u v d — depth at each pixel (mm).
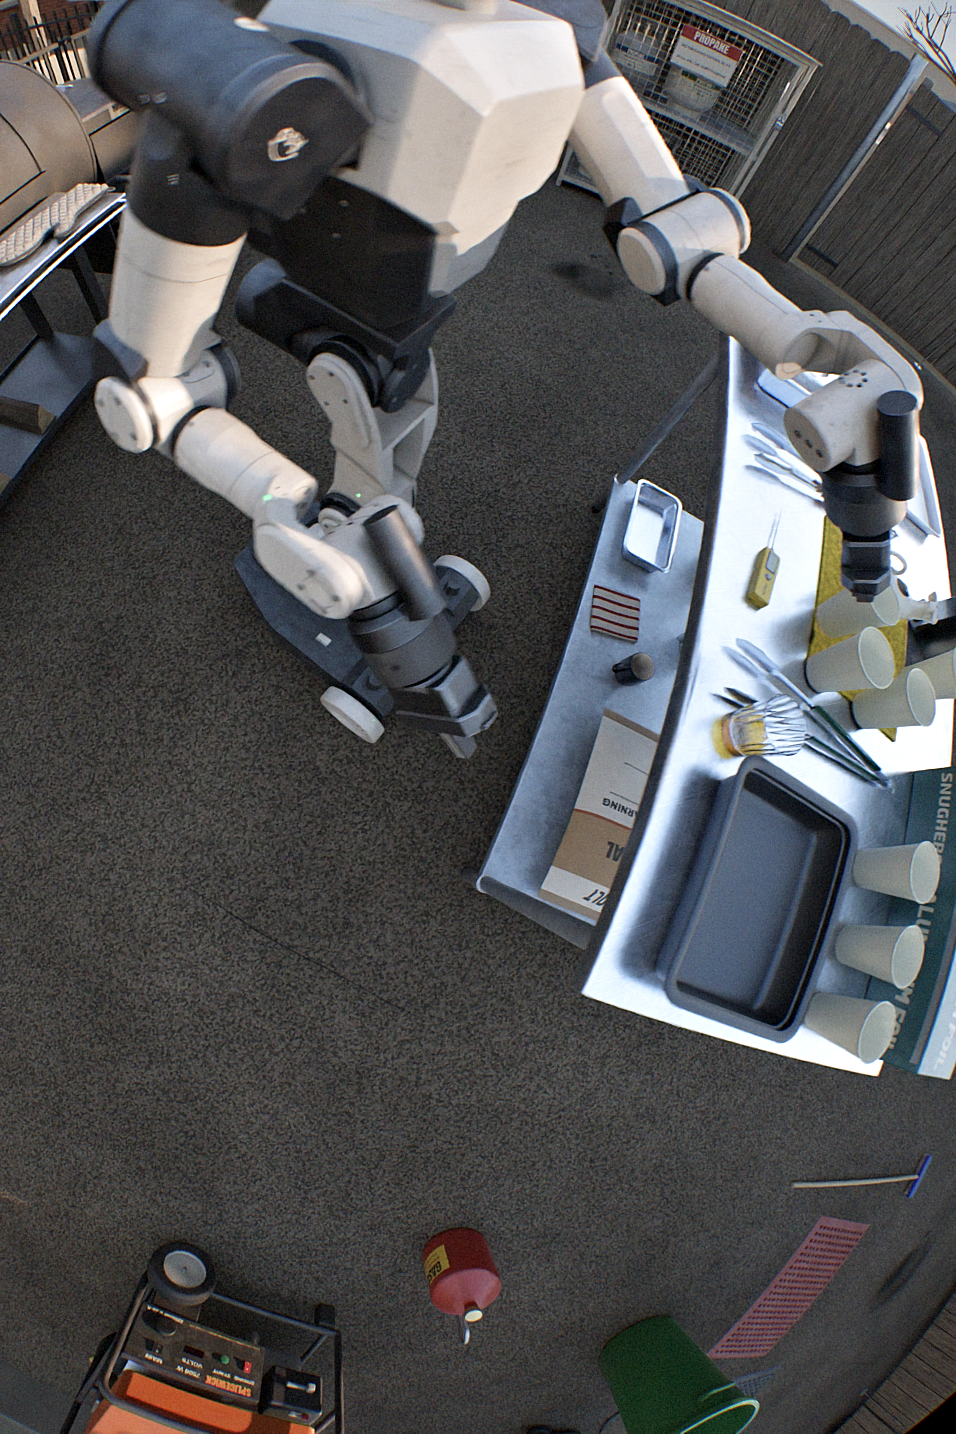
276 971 1328
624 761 1152
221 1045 1275
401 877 1389
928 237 1319
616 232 370
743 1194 1098
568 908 1134
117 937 1339
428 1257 1055
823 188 1581
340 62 182
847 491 315
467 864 1397
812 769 563
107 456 1687
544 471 1686
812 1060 469
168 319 320
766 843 540
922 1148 1031
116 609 1554
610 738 1193
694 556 1405
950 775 485
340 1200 1160
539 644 1541
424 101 198
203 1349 762
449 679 463
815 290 2173
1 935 1326
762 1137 1154
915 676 491
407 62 175
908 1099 1117
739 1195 1098
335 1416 622
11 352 1836
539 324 1872
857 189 1425
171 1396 591
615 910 535
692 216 310
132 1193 1146
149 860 1390
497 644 1539
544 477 1680
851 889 524
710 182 2034
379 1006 1308
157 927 1349
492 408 1747
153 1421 496
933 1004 368
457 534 1620
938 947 402
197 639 1534
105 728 1472
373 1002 1310
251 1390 663
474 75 183
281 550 404
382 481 719
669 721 600
